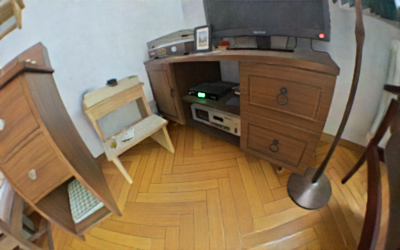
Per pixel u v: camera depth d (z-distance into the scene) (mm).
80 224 382
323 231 306
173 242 415
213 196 588
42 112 245
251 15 489
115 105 680
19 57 196
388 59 217
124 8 673
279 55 374
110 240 394
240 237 406
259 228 419
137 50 872
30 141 200
